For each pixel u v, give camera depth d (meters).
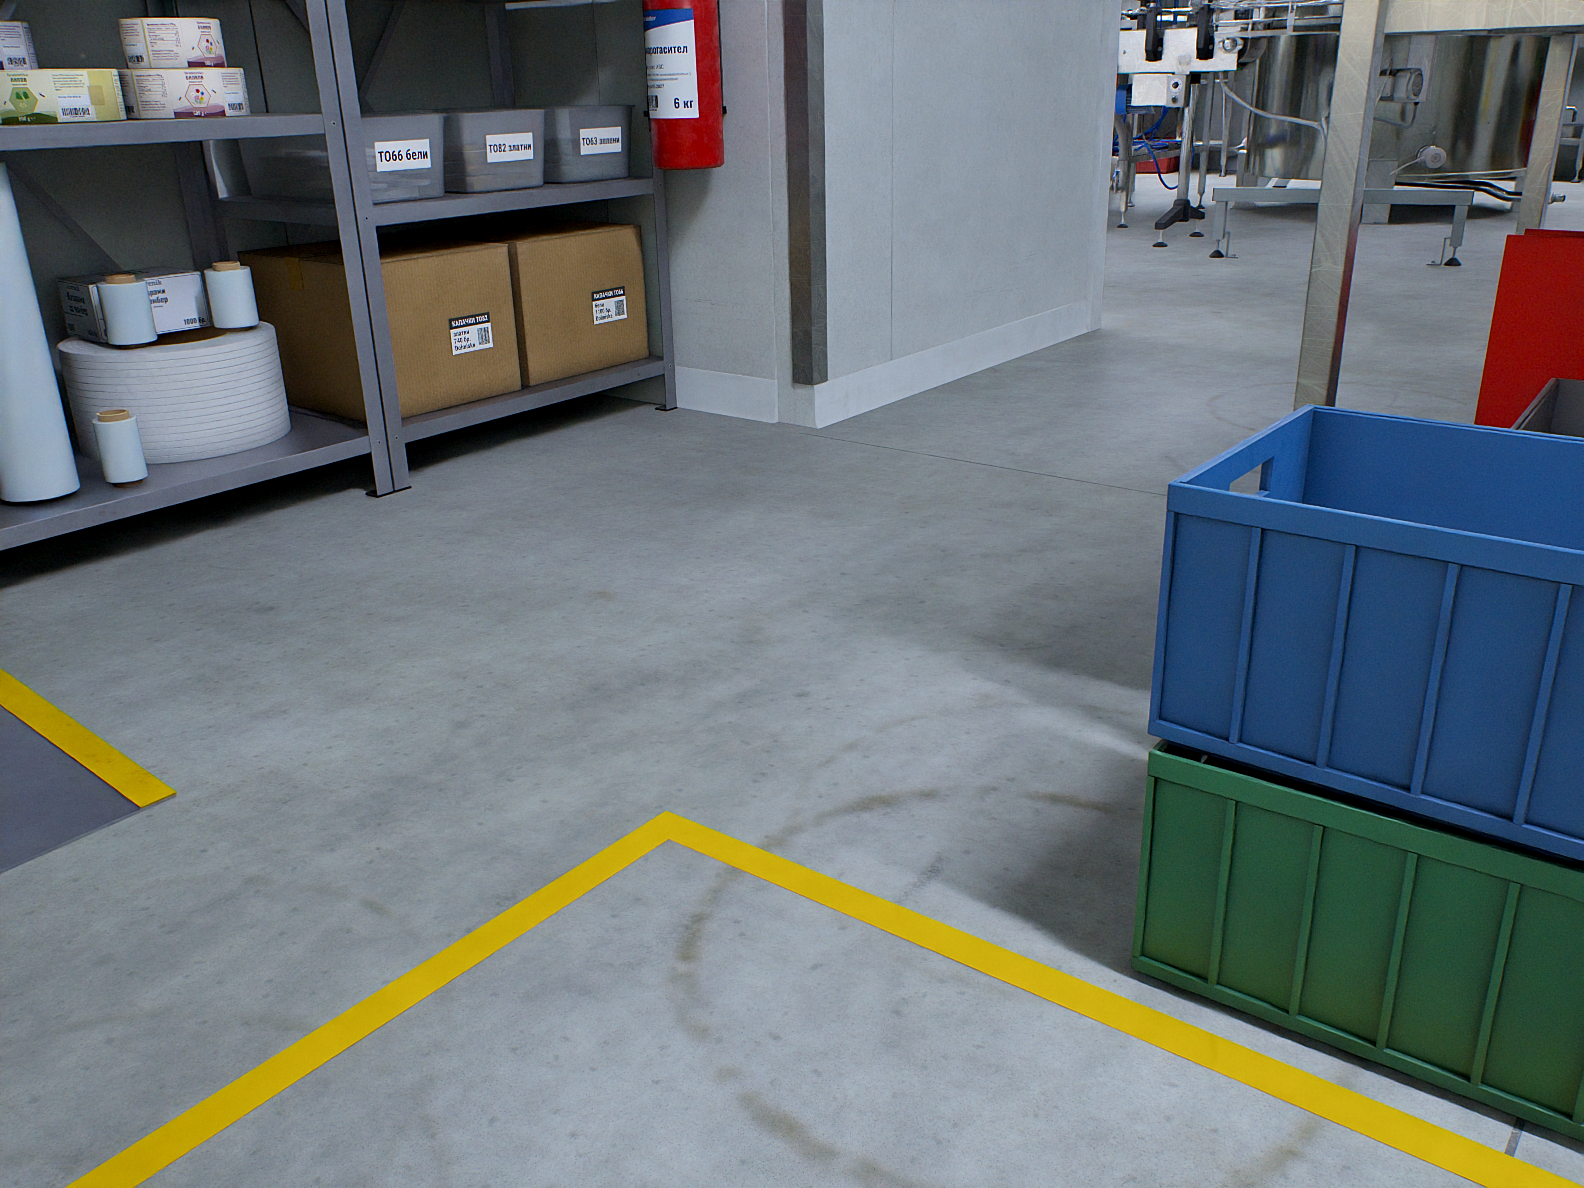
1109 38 3.598
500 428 2.982
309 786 1.486
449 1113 1.012
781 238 2.820
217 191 2.653
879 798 1.431
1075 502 2.380
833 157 2.779
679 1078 1.040
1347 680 0.954
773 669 1.746
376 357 2.443
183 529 2.356
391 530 2.324
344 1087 1.041
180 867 1.339
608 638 1.855
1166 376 3.312
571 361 2.895
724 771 1.494
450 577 2.098
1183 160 5.630
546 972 1.167
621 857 1.334
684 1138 0.982
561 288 2.830
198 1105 1.026
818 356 2.873
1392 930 0.990
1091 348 3.659
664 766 1.508
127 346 2.295
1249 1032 1.075
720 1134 0.985
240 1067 1.065
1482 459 1.118
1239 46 5.268
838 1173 0.948
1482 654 0.890
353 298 2.378
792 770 1.493
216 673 1.777
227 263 2.425
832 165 2.782
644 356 3.065
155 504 2.170
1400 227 6.015
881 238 2.978
